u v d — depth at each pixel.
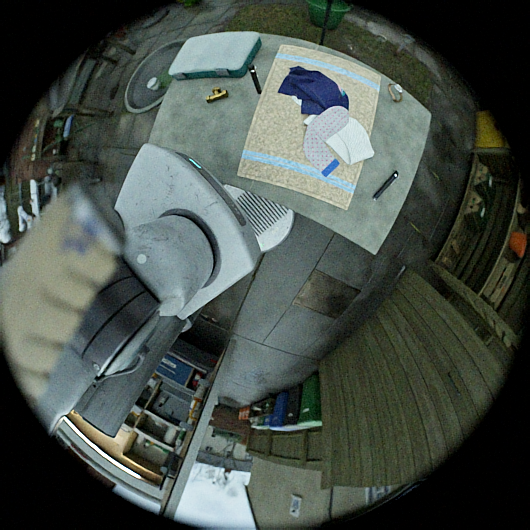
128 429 0.550
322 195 0.375
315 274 1.355
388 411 0.561
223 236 0.222
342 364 1.396
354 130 0.274
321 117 0.268
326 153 0.315
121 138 0.997
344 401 1.023
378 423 0.551
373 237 0.397
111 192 1.312
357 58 0.405
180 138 0.355
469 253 0.730
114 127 0.924
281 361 2.043
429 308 0.717
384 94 0.192
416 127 0.208
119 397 0.126
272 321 1.683
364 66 0.156
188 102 0.296
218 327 1.896
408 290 1.004
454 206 0.745
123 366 0.081
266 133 0.326
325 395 1.313
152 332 0.114
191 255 0.177
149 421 0.869
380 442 0.399
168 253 0.155
